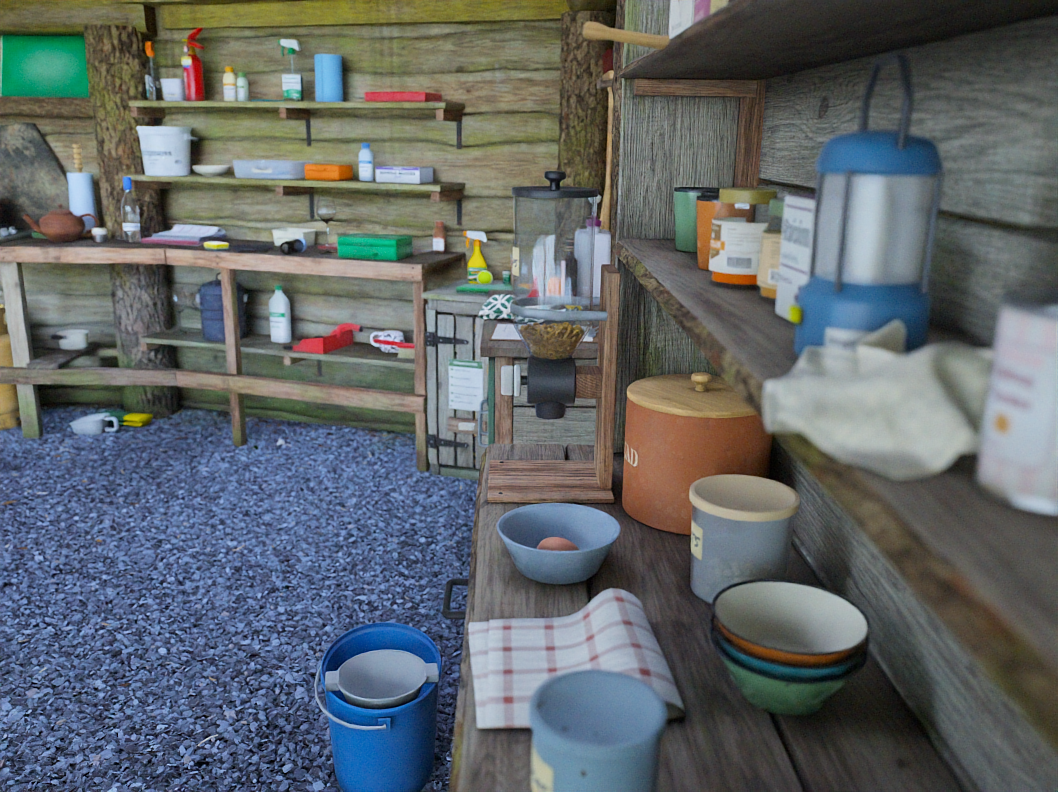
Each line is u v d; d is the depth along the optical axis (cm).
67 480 393.8
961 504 43.0
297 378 472.4
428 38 407.8
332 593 301.6
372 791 204.0
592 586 116.1
